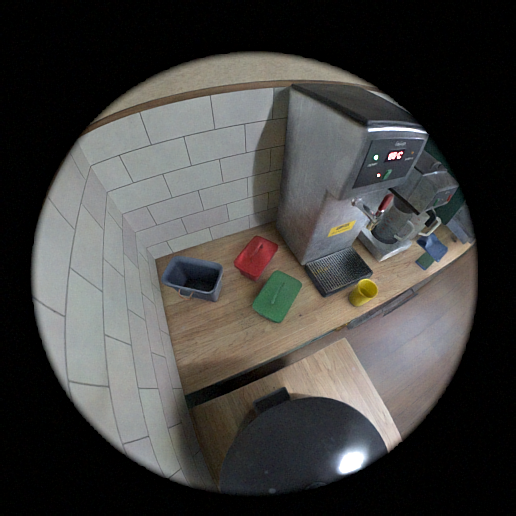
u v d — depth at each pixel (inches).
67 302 10.76
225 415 23.24
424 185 21.92
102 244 17.90
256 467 11.46
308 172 22.68
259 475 11.12
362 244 37.24
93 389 10.06
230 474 11.46
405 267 34.40
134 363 16.14
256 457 11.85
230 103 20.41
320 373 25.72
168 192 26.60
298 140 21.94
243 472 11.35
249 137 24.75
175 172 24.71
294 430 12.72
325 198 21.83
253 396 24.41
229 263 35.20
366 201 25.40
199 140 22.63
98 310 13.90
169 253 36.27
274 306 27.05
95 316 13.26
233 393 24.61
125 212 26.10
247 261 31.03
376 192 24.55
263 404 15.21
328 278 31.58
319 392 24.48
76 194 15.14
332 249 33.48
